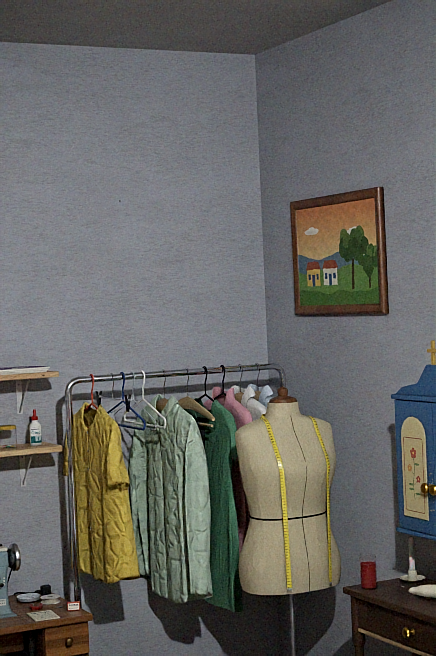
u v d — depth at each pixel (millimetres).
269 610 5355
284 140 5143
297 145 5055
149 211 5116
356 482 4793
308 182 4995
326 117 4856
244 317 5304
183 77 5181
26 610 4529
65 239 4961
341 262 4784
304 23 4753
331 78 4812
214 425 4849
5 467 4855
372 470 4694
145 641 5108
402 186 4443
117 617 5056
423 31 4294
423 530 4109
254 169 5324
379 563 4683
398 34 4420
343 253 4769
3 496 4852
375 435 4666
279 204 5203
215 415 4833
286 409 4512
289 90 5089
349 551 4860
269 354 5337
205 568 4626
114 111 5050
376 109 4560
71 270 4971
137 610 5093
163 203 5143
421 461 4092
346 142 4742
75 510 4690
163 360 5143
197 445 4647
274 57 5181
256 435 4453
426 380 4063
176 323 5168
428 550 4410
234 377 5283
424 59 4296
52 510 4937
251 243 5318
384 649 4681
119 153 5059
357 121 4671
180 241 5176
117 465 4478
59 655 4395
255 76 5326
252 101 5320
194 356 5203
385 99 4508
